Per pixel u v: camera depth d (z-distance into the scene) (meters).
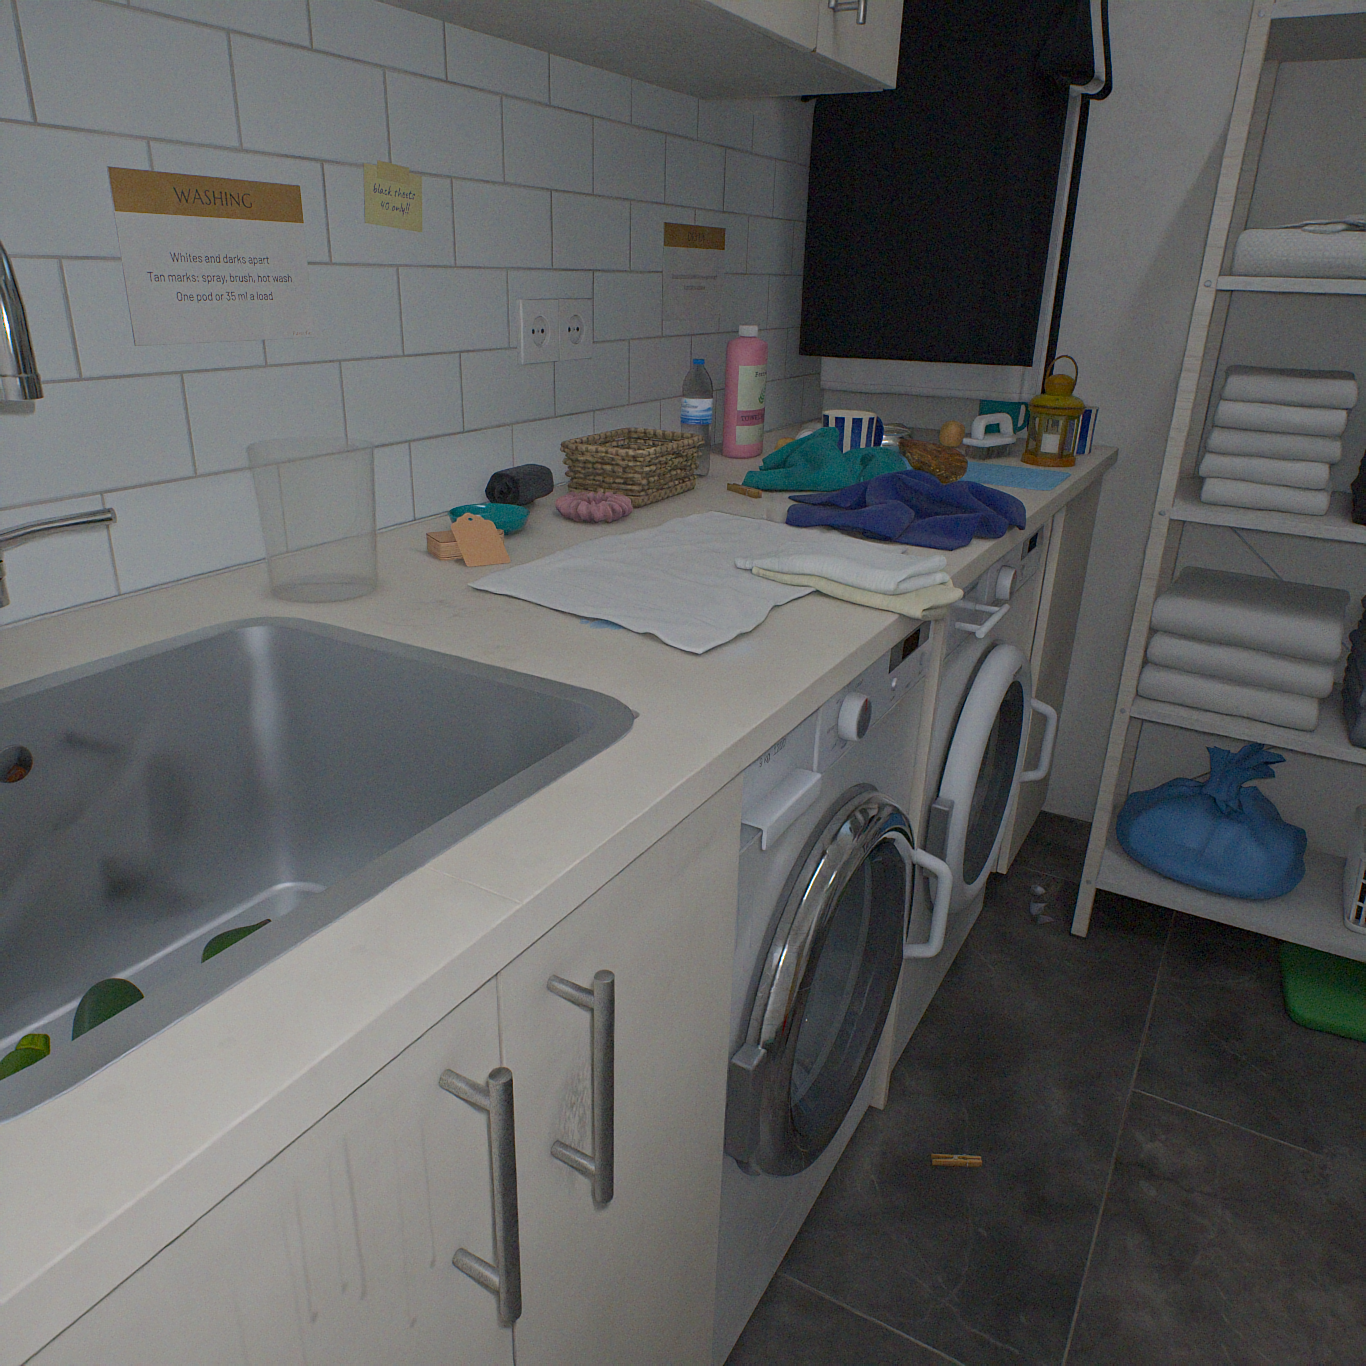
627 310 1.639
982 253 1.831
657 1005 0.766
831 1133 1.249
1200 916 1.950
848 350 1.975
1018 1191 1.500
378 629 0.939
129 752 0.856
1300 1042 1.814
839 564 1.066
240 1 0.985
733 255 1.892
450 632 0.937
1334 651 1.723
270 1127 0.418
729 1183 1.105
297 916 0.525
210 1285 0.435
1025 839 2.443
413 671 0.872
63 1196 0.367
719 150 1.776
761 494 1.528
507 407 1.438
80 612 0.958
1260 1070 1.746
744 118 1.826
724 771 0.734
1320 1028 1.836
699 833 0.767
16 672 0.819
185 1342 0.429
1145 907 2.192
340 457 1.203
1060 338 2.103
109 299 0.937
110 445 0.965
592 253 1.532
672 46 1.298
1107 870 2.055
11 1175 0.375
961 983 1.938
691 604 1.026
